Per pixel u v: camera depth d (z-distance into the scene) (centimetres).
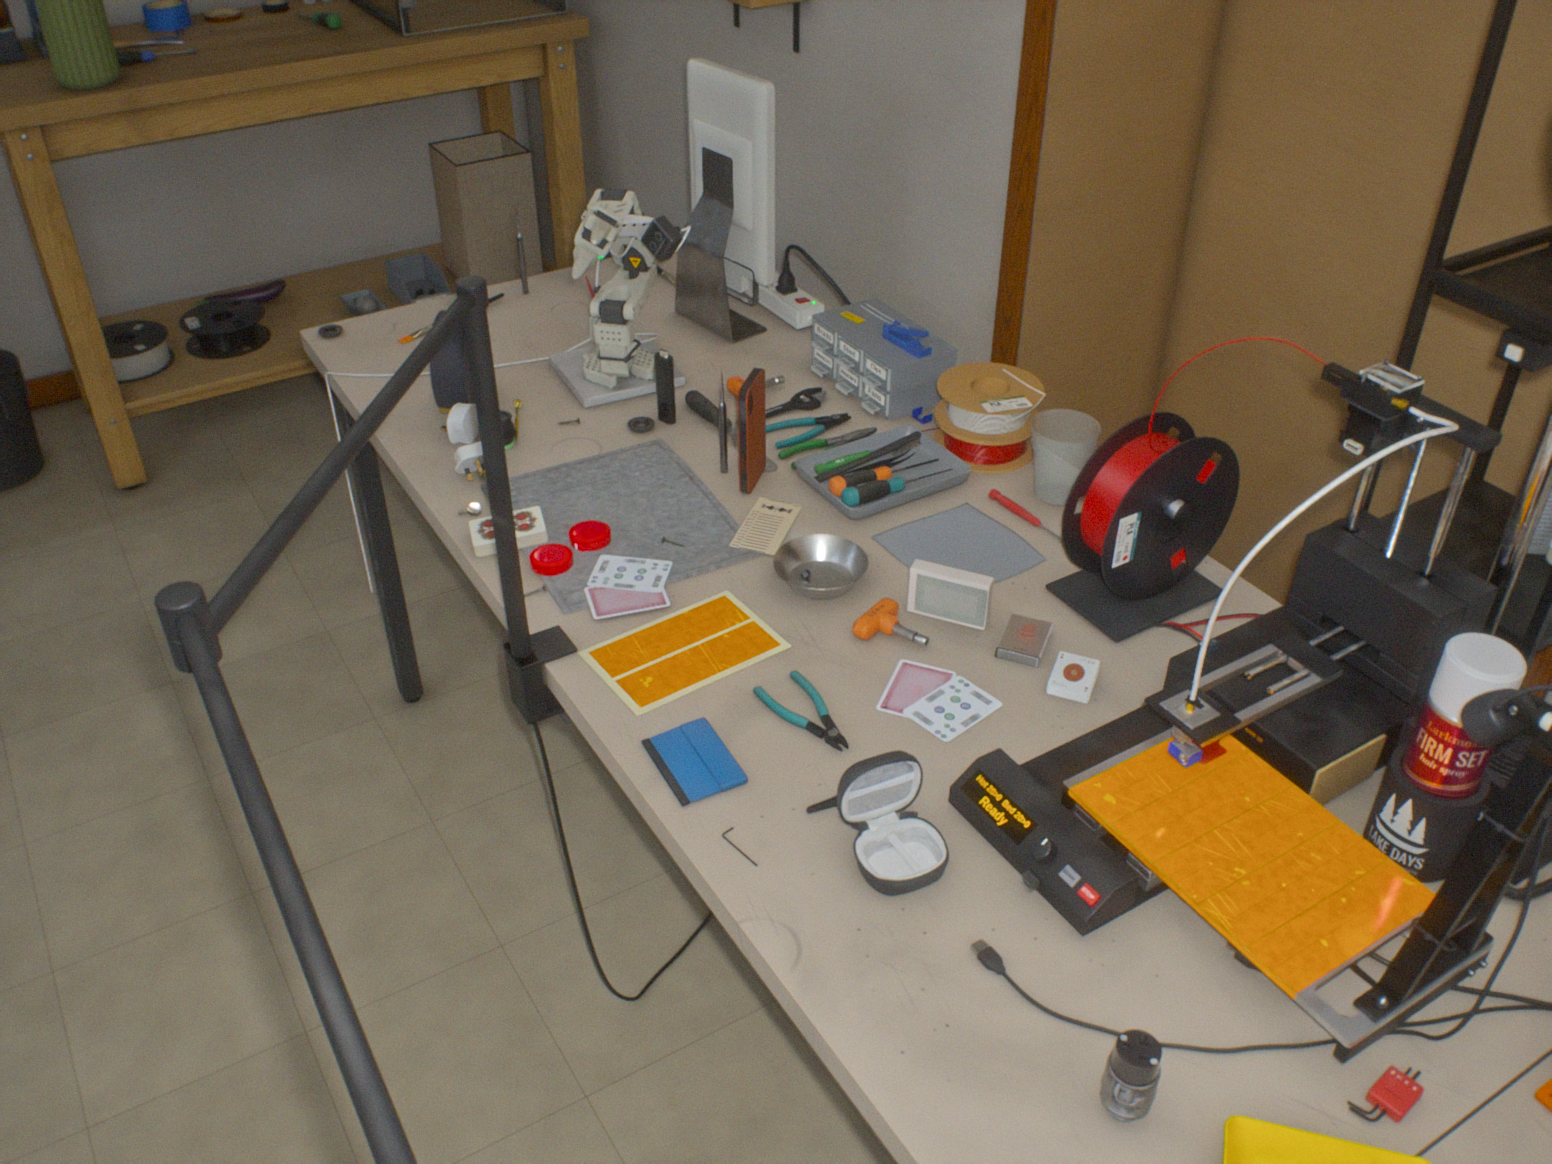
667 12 288.3
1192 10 204.0
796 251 273.0
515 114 374.5
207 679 72.8
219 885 216.3
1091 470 144.2
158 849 222.5
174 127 280.5
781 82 258.3
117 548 293.8
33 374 341.0
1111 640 148.2
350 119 351.3
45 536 297.6
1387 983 103.5
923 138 226.0
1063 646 147.3
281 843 63.3
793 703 139.7
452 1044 192.5
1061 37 193.2
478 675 259.1
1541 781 94.9
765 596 154.7
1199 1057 105.5
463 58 305.5
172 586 78.8
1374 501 212.1
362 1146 179.4
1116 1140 99.7
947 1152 99.0
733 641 147.7
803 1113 183.8
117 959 204.1
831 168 252.7
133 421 339.7
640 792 129.3
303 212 357.1
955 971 112.3
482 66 308.8
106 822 227.4
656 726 136.9
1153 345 239.4
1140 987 110.9
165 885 216.2
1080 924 114.1
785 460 179.1
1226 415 233.7
